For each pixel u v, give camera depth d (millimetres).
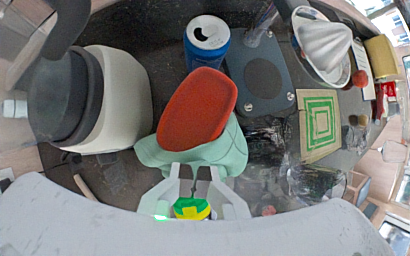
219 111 102
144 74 216
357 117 330
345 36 71
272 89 260
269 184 285
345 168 326
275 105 263
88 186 235
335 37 78
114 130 140
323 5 213
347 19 246
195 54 155
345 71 111
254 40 235
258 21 185
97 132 123
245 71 252
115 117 137
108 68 126
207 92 100
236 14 268
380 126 378
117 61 142
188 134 99
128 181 249
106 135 131
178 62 256
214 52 151
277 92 261
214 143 97
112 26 199
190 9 233
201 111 100
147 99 217
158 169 256
